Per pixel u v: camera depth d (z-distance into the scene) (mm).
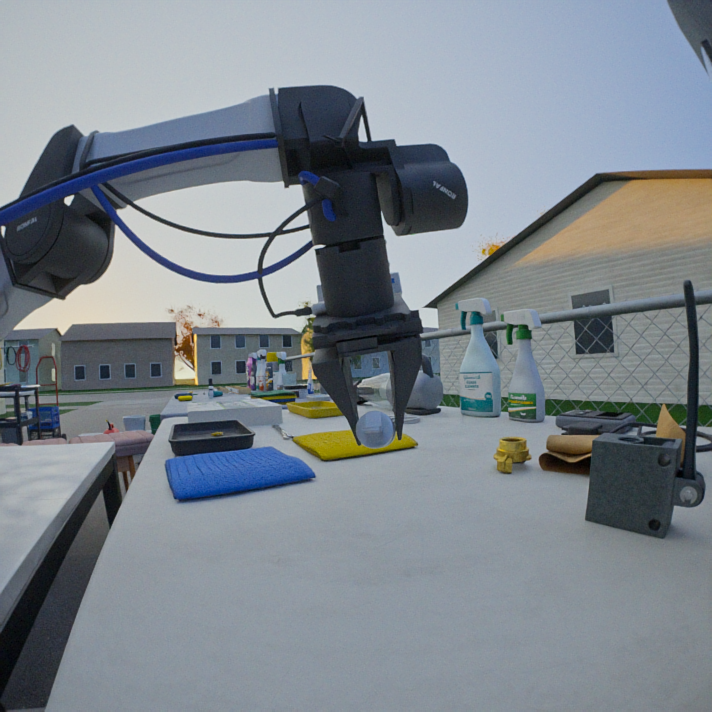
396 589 148
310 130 197
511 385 615
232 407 718
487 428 556
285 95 202
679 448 138
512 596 128
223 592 146
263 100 201
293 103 203
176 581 151
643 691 54
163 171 216
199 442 446
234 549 193
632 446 160
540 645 92
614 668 68
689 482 125
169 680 83
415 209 219
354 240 232
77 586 949
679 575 99
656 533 138
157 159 132
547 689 70
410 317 229
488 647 99
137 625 110
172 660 94
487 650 97
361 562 177
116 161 120
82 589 939
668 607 84
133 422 3661
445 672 90
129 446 1656
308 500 281
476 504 246
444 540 195
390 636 114
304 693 85
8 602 101
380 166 211
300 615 131
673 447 137
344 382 242
